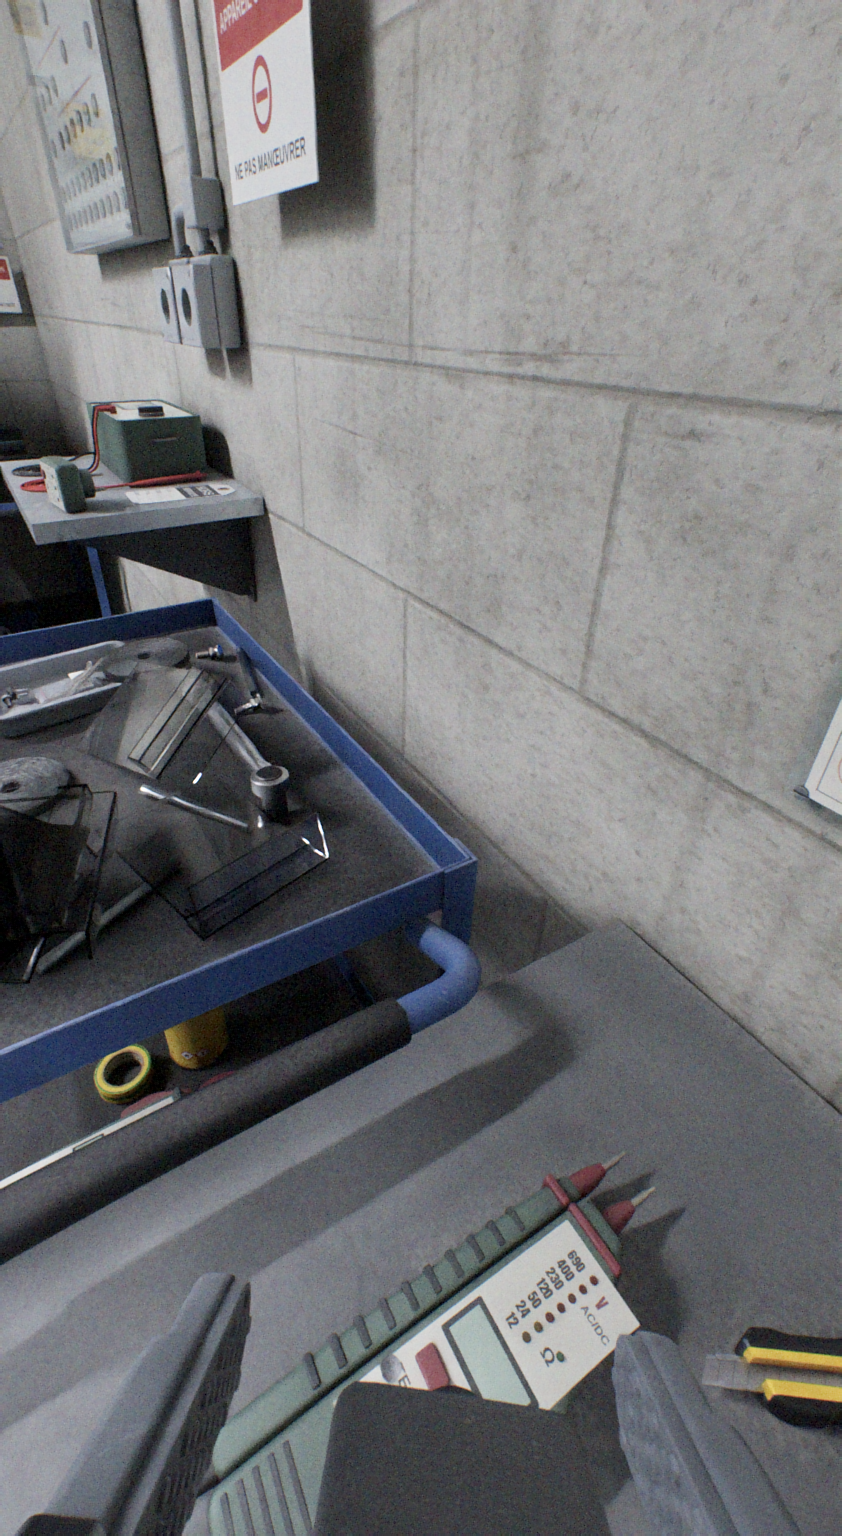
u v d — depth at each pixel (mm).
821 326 307
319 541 837
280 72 555
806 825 376
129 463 989
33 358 2483
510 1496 62
